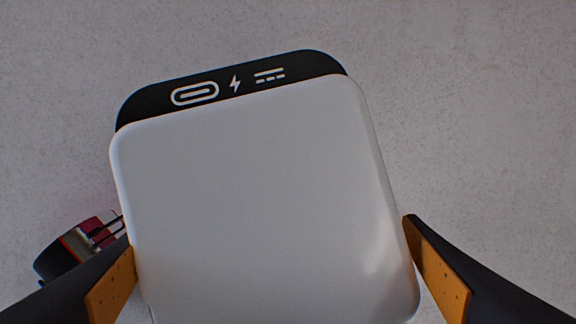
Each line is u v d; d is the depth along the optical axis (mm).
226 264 101
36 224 377
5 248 377
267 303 101
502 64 380
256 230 102
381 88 379
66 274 85
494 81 380
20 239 377
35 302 74
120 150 102
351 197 105
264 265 102
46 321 69
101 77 377
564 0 380
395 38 379
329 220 104
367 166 106
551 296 380
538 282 380
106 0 377
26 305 73
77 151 377
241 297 100
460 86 380
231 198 103
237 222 102
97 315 81
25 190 377
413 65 379
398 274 104
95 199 377
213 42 378
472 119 380
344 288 103
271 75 110
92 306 78
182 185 102
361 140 107
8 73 376
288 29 378
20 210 377
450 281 89
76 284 81
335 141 106
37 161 377
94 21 377
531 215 380
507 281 84
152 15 377
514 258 380
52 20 377
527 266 380
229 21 378
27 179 377
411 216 122
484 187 380
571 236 380
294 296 101
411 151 379
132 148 102
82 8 377
